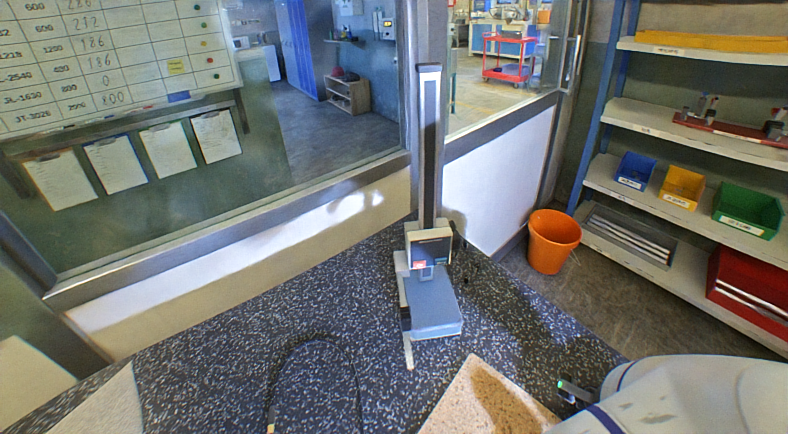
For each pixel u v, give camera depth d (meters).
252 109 1.576
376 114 3.617
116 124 1.191
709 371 0.105
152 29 1.157
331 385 0.338
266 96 1.603
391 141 2.843
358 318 0.435
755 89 0.856
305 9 3.768
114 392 0.319
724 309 0.850
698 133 0.858
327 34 4.067
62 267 1.168
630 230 1.276
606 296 1.095
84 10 0.979
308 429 0.288
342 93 3.804
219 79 1.396
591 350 0.338
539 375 0.322
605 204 1.491
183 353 0.374
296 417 0.301
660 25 1.071
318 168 2.436
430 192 0.382
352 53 3.812
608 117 1.072
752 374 0.092
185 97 1.286
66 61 0.988
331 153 2.687
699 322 0.918
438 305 0.414
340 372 0.355
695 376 0.109
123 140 1.209
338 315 0.441
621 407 0.120
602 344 0.342
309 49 3.998
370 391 0.329
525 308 0.419
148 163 1.321
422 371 0.349
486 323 0.406
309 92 4.562
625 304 1.041
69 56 0.990
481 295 0.454
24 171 1.003
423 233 0.399
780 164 0.659
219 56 1.365
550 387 0.306
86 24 0.997
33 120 0.964
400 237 0.605
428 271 0.449
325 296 0.478
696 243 1.110
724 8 0.872
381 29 3.000
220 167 1.555
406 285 0.455
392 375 0.347
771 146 0.731
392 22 2.649
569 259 1.325
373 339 0.399
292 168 2.463
